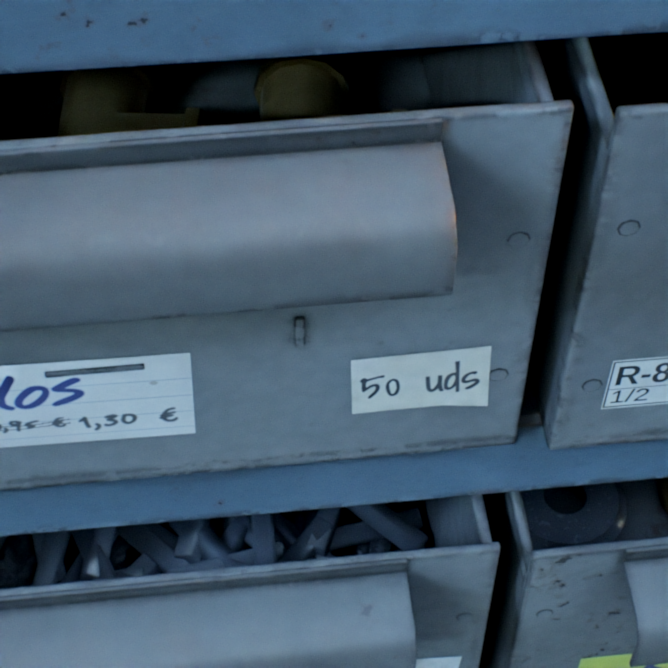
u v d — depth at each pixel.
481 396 0.399
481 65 0.410
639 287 0.370
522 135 0.329
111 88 0.466
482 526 0.477
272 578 0.454
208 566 0.573
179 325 0.366
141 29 0.305
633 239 0.356
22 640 0.446
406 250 0.316
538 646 0.504
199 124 0.454
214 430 0.401
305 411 0.399
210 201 0.316
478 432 0.416
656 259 0.362
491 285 0.368
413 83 0.507
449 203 0.316
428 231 0.316
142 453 0.406
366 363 0.385
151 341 0.369
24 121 0.494
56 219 0.312
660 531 0.604
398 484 0.447
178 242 0.312
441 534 0.566
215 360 0.378
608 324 0.380
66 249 0.310
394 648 0.450
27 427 0.390
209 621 0.450
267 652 0.447
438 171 0.321
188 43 0.310
